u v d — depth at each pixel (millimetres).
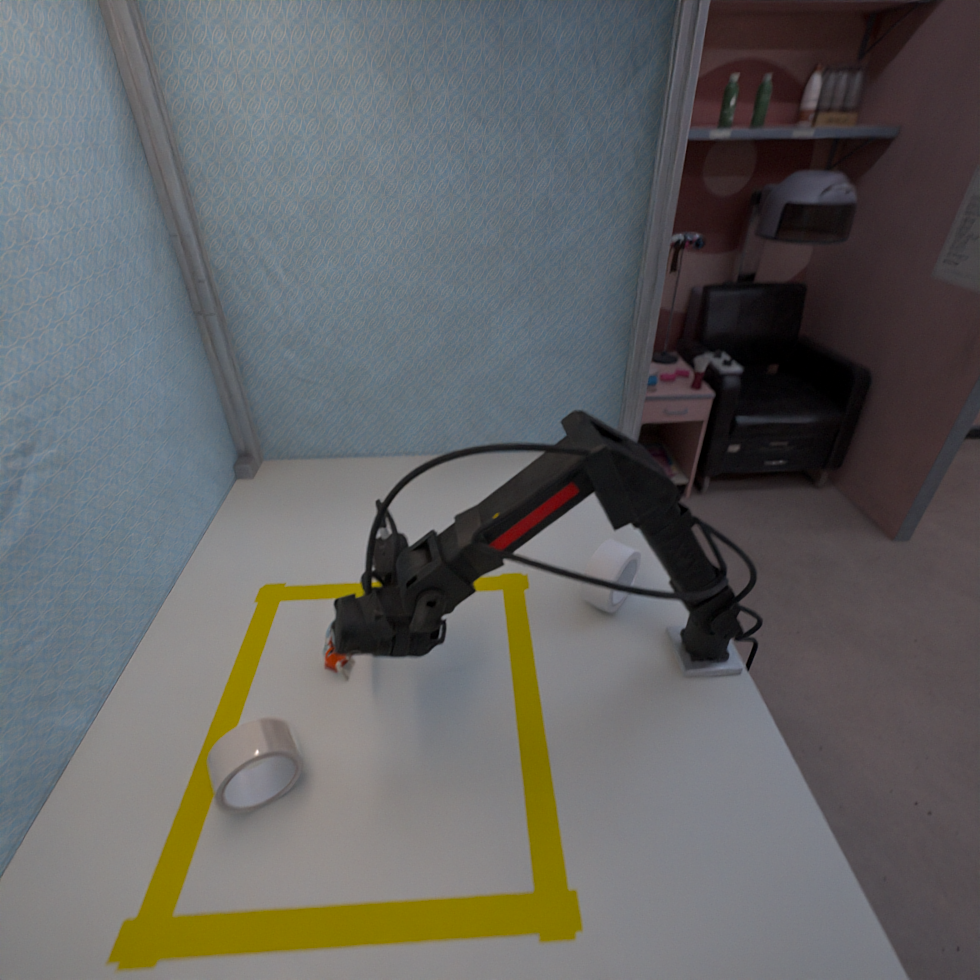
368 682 787
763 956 529
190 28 856
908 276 2284
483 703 758
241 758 598
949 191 2080
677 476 2681
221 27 857
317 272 1066
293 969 524
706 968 522
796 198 2165
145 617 867
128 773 681
